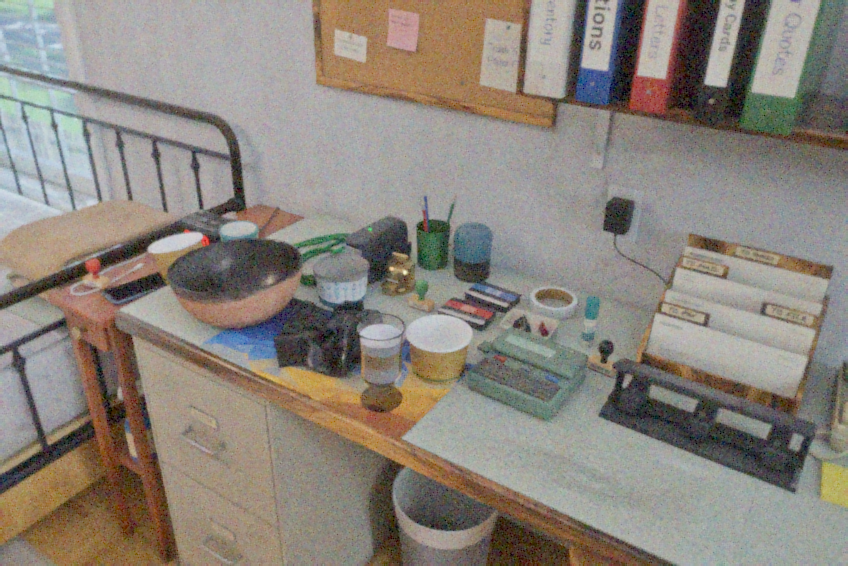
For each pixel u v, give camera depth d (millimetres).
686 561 909
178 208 2220
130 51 2044
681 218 1359
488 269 1608
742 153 1253
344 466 1575
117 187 2357
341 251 1654
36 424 1609
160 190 2135
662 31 970
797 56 891
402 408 1164
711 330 1192
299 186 1889
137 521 1914
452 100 1510
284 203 1947
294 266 1430
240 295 1261
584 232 1484
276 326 1375
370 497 1725
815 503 1002
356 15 1560
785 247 1277
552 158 1456
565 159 1441
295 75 1742
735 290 1250
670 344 1229
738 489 1023
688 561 909
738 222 1304
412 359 1228
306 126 1790
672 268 1410
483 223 1614
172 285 1288
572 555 1286
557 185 1474
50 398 1677
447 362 1195
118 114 2195
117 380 1830
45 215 2289
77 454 1900
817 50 932
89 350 1599
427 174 1644
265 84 1809
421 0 1459
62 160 2371
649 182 1365
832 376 1272
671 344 1228
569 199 1472
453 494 1794
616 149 1375
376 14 1531
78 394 1740
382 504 1794
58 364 1672
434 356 1186
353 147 1733
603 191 1424
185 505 1630
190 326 1372
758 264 1267
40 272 1651
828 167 1188
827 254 1243
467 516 1802
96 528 1890
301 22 1667
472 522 1794
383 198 1746
